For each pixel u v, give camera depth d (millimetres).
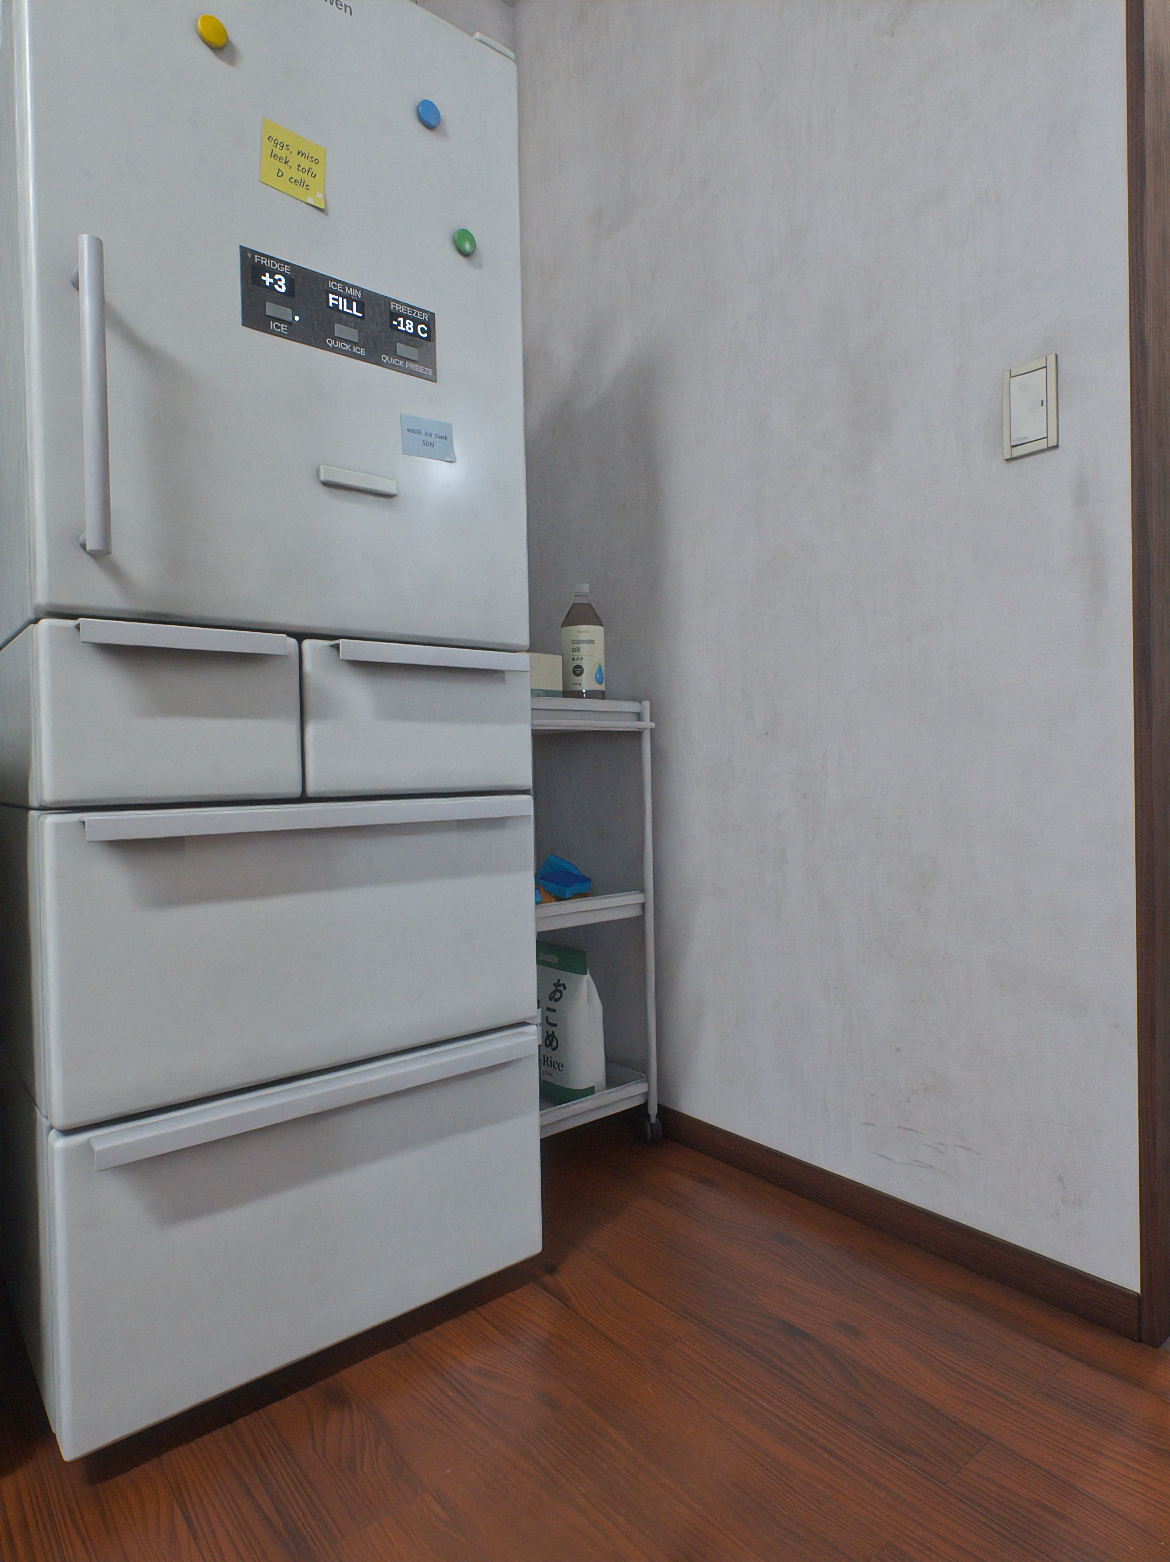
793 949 1523
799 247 1477
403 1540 851
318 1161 1058
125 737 927
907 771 1350
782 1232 1398
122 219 926
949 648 1294
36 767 931
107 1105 916
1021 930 1224
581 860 1960
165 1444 980
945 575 1296
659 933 1775
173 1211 956
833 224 1426
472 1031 1195
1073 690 1164
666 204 1710
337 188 1075
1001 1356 1097
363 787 1095
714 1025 1667
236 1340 997
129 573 929
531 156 2036
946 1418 995
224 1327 989
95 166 910
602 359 1864
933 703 1315
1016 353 1210
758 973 1583
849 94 1398
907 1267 1294
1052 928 1192
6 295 990
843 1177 1450
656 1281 1272
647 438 1766
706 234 1634
